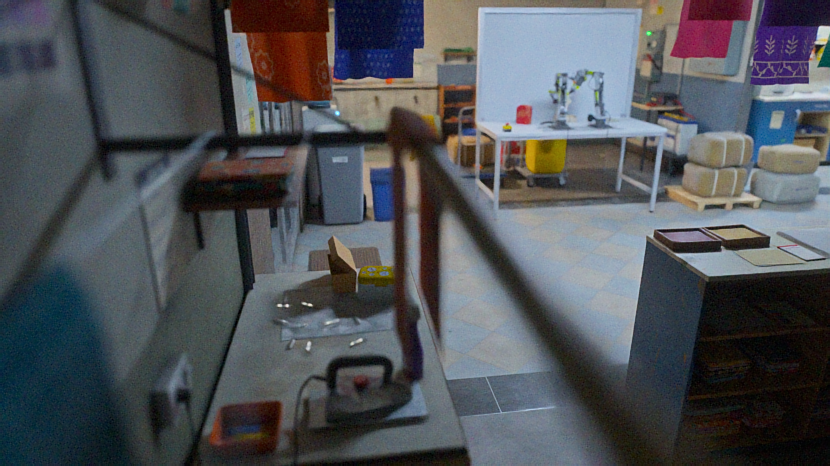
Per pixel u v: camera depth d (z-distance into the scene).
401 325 0.889
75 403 0.359
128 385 0.928
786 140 6.978
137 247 1.003
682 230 2.348
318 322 1.801
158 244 1.105
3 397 0.289
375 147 8.409
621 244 4.638
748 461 2.312
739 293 2.431
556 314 0.265
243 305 1.933
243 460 1.226
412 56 1.941
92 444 0.384
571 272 4.115
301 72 1.903
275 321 1.810
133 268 0.979
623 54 5.584
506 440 2.446
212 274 1.555
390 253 4.475
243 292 2.003
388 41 1.851
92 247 0.823
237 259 1.926
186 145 0.887
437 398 1.431
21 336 0.319
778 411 2.366
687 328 2.123
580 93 5.653
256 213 2.399
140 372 0.984
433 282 0.809
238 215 1.931
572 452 2.373
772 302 2.344
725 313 2.244
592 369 0.224
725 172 5.475
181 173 1.305
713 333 2.115
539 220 5.220
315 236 4.846
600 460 0.200
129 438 0.441
